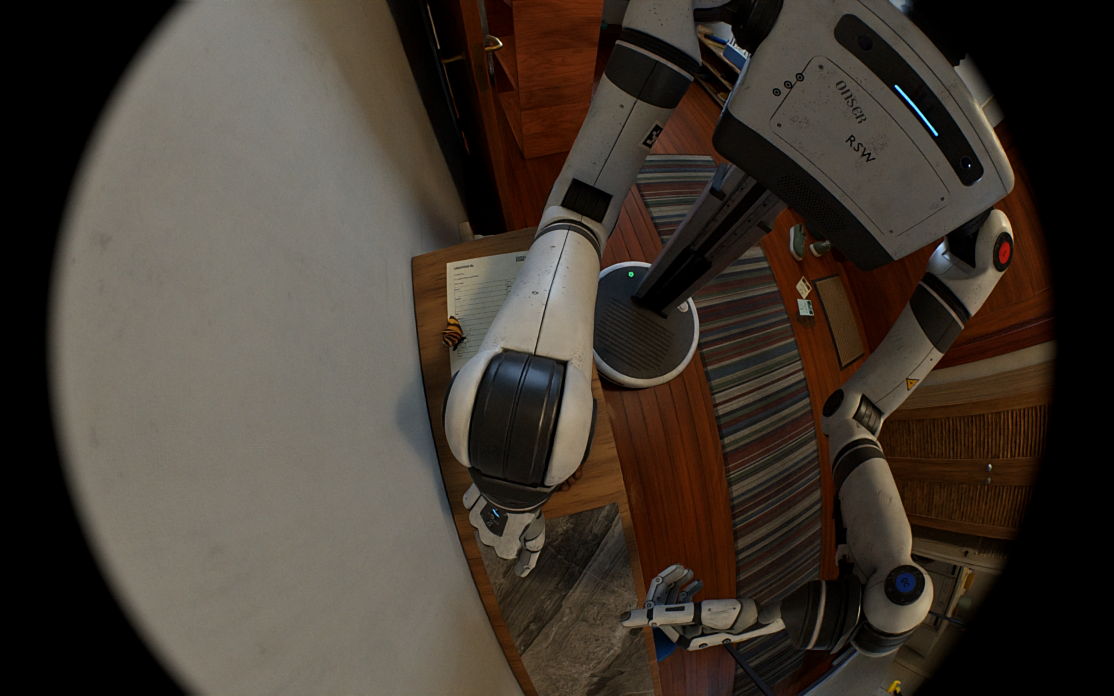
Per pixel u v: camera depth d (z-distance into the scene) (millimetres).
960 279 102
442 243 720
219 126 74
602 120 247
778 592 1040
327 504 159
